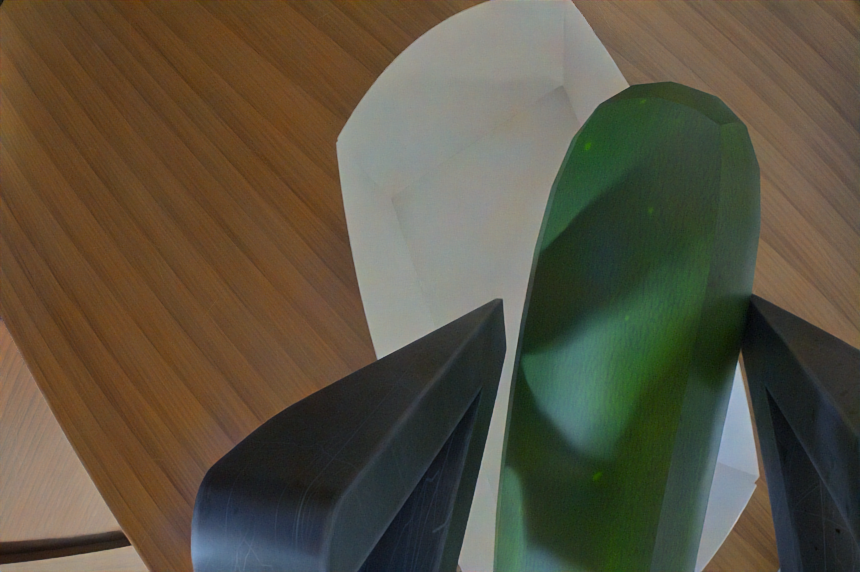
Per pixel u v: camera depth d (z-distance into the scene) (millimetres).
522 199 277
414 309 269
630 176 119
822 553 96
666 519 119
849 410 80
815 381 89
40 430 658
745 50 265
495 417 268
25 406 619
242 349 296
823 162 252
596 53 238
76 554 816
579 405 121
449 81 265
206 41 321
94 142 329
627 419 117
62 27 347
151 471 298
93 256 320
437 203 284
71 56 342
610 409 119
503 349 147
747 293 123
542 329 129
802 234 251
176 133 318
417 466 102
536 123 280
